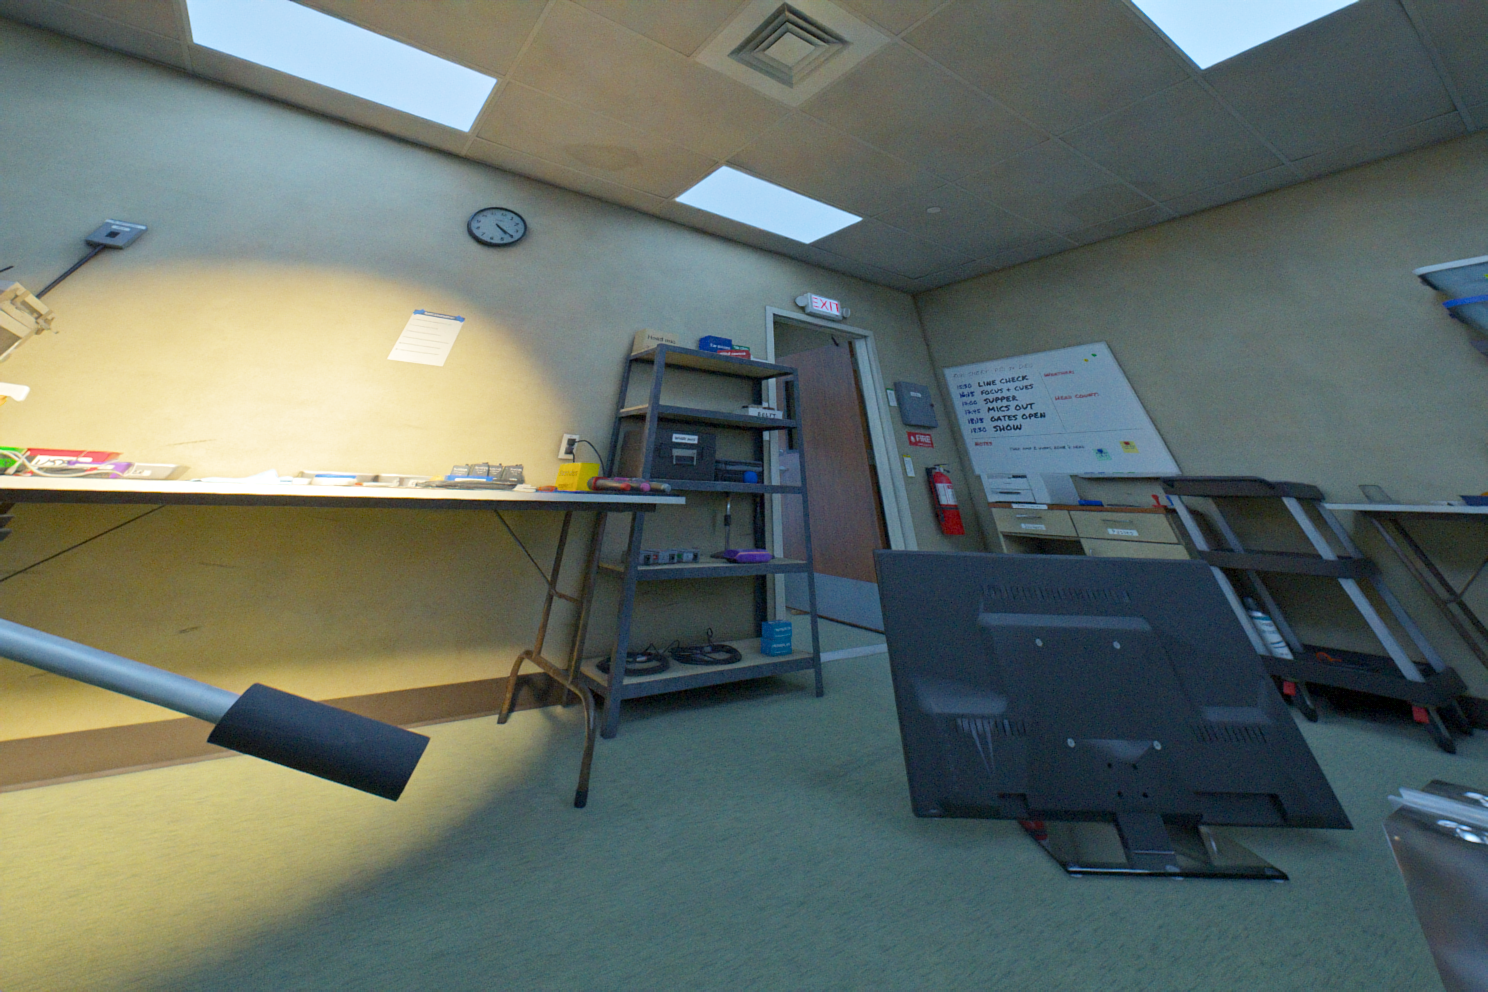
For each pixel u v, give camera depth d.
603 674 1.647
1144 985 0.766
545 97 2.418
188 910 0.842
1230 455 2.535
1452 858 0.288
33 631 0.240
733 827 1.099
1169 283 3.092
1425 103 2.279
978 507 3.301
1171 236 3.207
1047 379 3.346
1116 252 3.412
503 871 0.951
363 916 0.841
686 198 3.202
